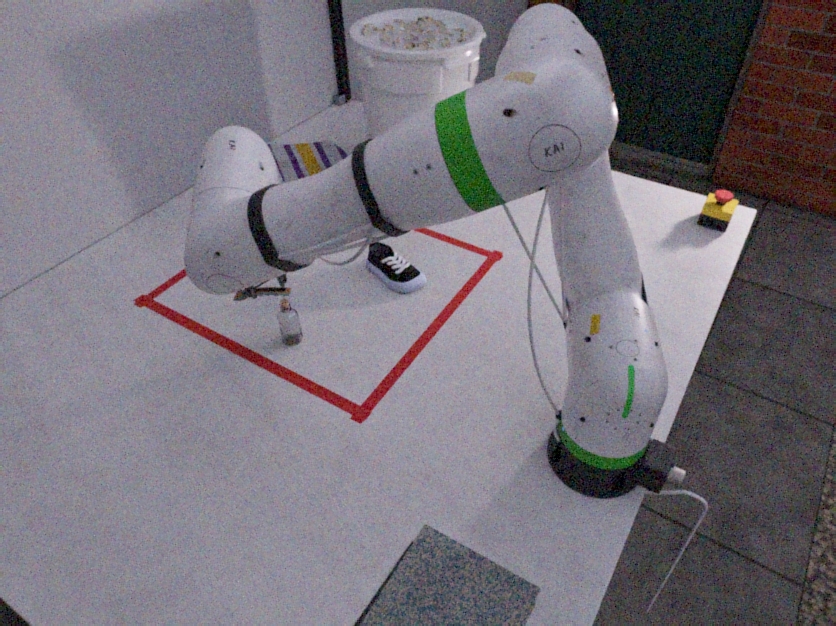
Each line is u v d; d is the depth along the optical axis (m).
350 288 1.299
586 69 0.567
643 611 1.517
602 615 1.510
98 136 1.335
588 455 0.890
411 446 1.003
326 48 1.858
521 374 1.119
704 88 2.841
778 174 2.817
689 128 2.985
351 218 0.663
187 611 0.811
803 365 2.124
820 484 1.779
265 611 0.811
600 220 0.847
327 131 1.835
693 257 1.378
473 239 1.429
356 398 1.078
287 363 1.139
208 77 1.527
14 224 1.247
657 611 1.517
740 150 2.847
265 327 1.211
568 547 0.876
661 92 2.957
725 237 1.434
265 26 1.625
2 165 1.188
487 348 1.168
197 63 1.486
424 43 1.367
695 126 2.972
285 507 0.922
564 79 0.555
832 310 2.333
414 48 1.343
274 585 0.836
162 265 1.357
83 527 0.899
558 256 0.917
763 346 2.192
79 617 0.805
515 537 0.887
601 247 0.867
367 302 1.266
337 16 1.806
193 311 1.245
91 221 1.392
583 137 0.559
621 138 3.205
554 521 0.906
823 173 2.712
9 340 1.184
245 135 0.803
